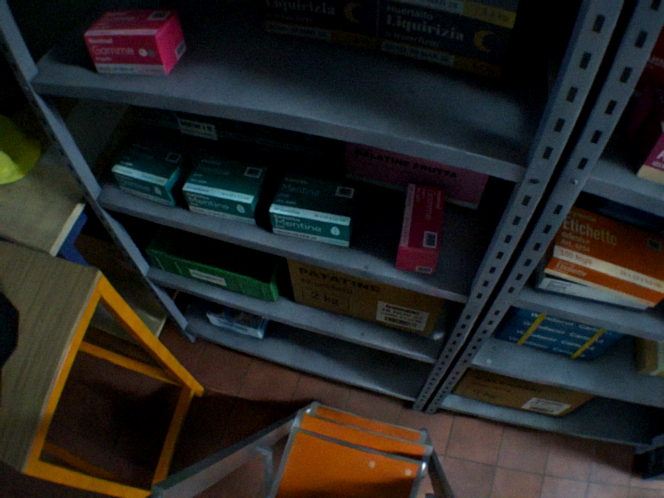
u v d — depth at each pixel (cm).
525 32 78.9
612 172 58.8
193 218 103.8
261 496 156.8
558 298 88.9
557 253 81.3
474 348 112.5
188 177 107.9
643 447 153.3
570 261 80.5
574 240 82.7
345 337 130.6
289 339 173.9
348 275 112.8
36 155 120.5
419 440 146.1
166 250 142.0
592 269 79.6
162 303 155.9
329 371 167.7
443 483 92.0
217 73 71.8
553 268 83.6
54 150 121.9
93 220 164.0
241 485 158.7
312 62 72.6
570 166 57.8
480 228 102.1
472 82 70.3
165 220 104.6
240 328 168.0
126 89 70.9
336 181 108.6
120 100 73.1
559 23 78.1
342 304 127.1
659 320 85.6
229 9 82.4
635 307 85.5
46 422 82.8
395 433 147.3
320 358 170.2
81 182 101.2
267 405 174.8
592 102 50.4
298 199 96.7
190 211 104.7
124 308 110.9
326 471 99.3
